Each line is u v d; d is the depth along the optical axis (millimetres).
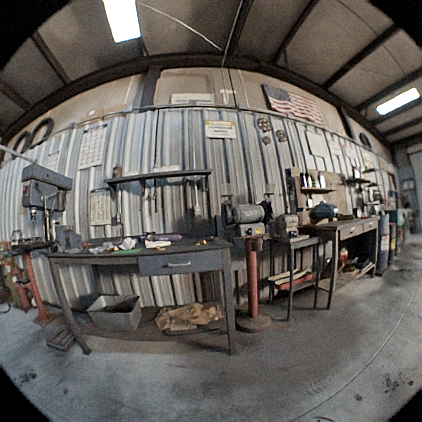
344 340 653
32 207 614
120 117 1314
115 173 1128
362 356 427
